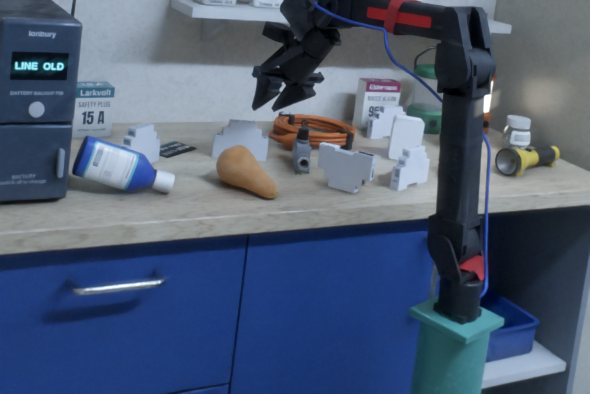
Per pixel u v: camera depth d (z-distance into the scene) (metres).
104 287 1.172
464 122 1.225
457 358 1.217
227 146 1.539
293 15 1.441
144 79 1.697
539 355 1.785
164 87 1.720
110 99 1.573
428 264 1.502
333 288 1.410
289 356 1.389
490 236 1.995
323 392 1.434
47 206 1.213
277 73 1.445
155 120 1.722
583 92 1.839
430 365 1.233
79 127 1.549
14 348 1.165
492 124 2.088
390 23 1.309
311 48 1.421
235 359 1.340
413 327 1.508
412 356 1.518
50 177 1.213
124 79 1.677
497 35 2.091
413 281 1.491
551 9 1.936
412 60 2.010
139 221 1.201
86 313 1.208
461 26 1.215
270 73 1.444
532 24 1.987
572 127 1.861
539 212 1.861
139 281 1.200
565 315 1.779
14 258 1.146
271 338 1.366
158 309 1.261
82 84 1.565
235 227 1.274
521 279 1.898
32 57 1.174
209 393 1.326
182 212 1.255
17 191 1.194
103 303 1.218
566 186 1.637
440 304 1.252
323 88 1.903
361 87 1.871
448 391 1.223
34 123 1.239
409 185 1.520
